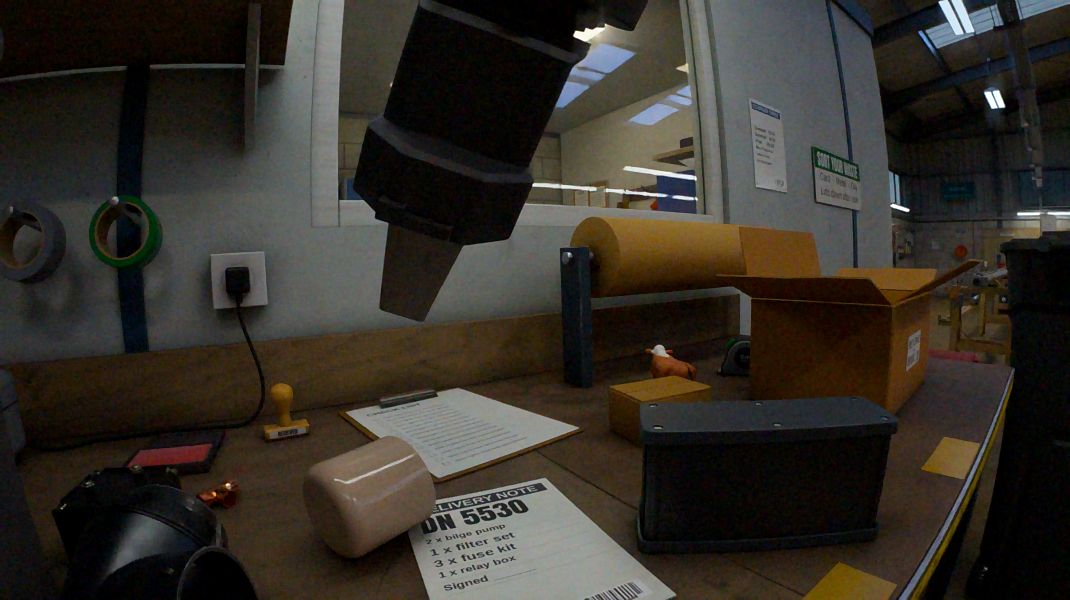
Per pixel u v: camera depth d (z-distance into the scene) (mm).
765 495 303
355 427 617
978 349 3418
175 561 163
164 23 442
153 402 566
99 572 148
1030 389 911
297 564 301
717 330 1229
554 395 766
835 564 270
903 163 11137
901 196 10839
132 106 535
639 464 482
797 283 532
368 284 774
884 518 312
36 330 479
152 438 509
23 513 171
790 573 271
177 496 221
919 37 6147
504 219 145
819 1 1661
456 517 381
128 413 544
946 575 705
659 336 1107
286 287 701
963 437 427
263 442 549
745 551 307
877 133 1998
